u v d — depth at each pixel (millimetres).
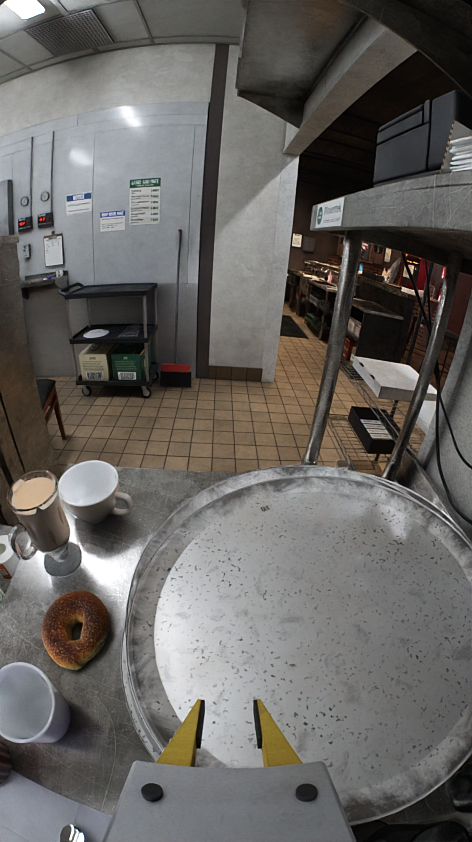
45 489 359
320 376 3415
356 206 256
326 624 290
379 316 3053
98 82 1473
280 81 1099
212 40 1319
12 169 1786
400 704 198
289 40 701
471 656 214
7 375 1006
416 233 345
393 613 286
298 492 491
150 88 1585
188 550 403
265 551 392
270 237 2396
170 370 2814
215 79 1581
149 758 224
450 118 162
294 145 1759
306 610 309
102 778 193
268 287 2640
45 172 1880
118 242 2342
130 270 2490
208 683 245
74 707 254
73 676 285
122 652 308
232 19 1038
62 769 188
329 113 1123
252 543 406
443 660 222
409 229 182
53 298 2544
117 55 1336
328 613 302
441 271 4628
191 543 414
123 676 283
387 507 435
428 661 227
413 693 203
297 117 1381
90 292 2246
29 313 2590
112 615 365
